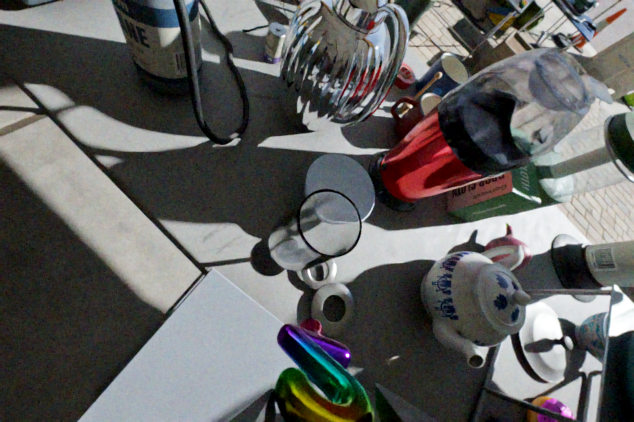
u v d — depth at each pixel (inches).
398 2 17.24
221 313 11.68
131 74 15.03
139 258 37.19
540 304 20.63
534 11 105.53
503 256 18.65
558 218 25.86
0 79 37.89
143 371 10.13
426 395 15.40
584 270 22.18
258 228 14.90
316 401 3.55
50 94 13.23
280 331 5.48
